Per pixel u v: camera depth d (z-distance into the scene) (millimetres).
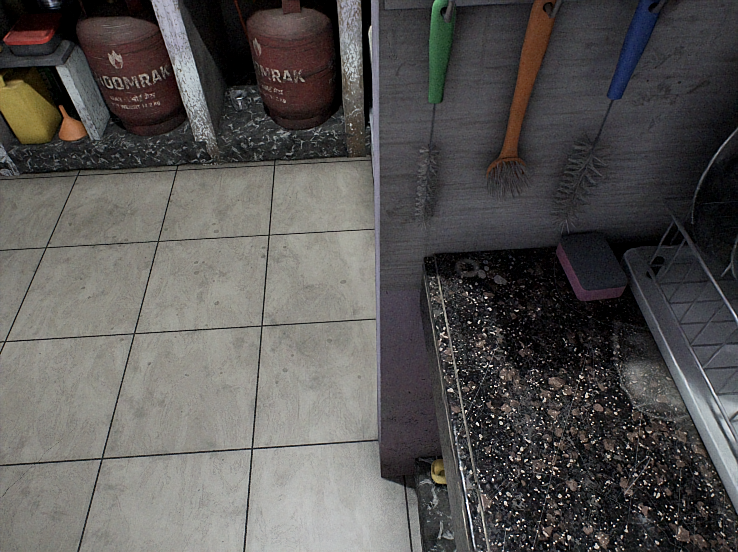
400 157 632
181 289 1832
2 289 1845
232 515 1362
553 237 754
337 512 1362
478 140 621
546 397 618
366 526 1340
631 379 630
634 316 687
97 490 1407
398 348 946
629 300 703
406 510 1362
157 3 1754
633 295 708
